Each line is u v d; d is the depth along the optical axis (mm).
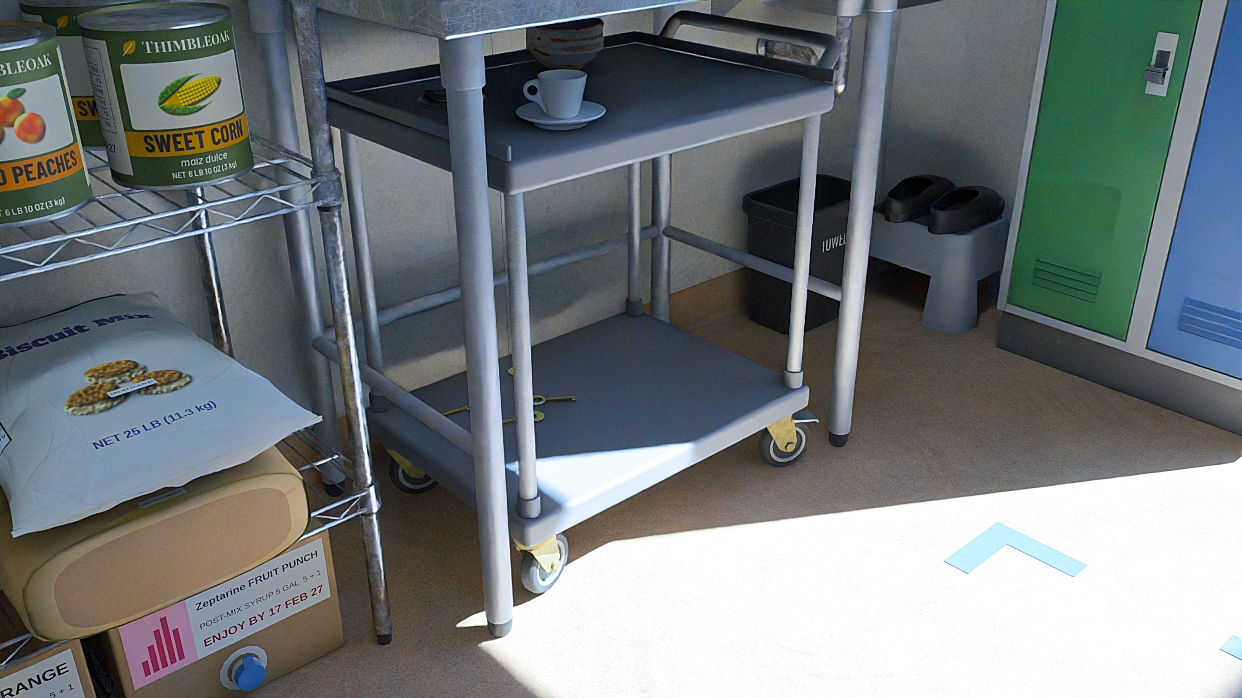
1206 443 2058
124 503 1191
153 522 1178
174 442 1138
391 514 1859
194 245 1670
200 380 1224
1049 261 2245
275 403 1217
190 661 1397
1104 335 2207
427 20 1146
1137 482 1939
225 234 1698
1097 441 2066
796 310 1834
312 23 1182
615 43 1940
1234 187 1937
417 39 1811
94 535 1145
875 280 2781
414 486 1899
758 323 2539
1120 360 2218
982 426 2118
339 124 1589
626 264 2325
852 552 1759
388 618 1550
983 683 1493
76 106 1322
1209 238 1996
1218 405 2096
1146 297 2118
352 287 1885
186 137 1185
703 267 2499
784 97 1604
